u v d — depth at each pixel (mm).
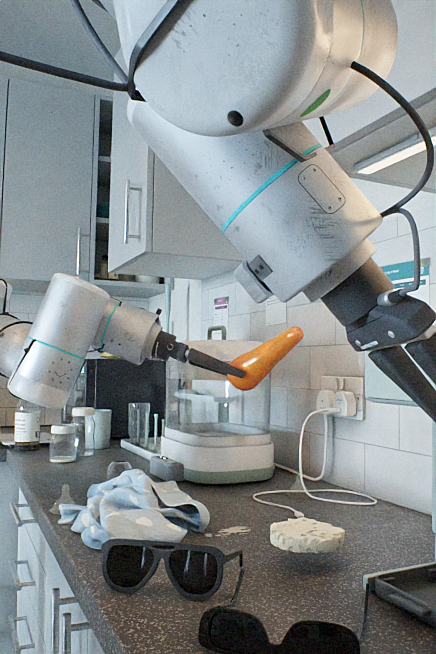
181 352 999
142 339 1005
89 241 2109
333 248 391
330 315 1284
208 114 264
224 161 394
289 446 1418
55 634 830
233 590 652
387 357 458
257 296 476
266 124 275
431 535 868
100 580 675
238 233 416
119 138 1771
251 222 403
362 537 859
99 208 2262
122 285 2151
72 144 2101
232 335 1734
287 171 390
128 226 1504
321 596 636
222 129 267
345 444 1216
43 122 2060
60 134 2084
